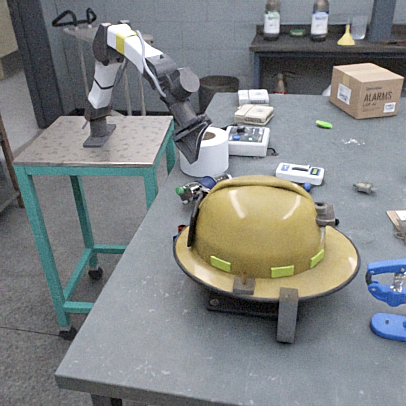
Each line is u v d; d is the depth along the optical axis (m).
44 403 1.651
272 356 0.768
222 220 0.769
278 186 0.782
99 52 1.291
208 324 0.837
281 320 0.752
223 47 3.670
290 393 0.705
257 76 3.300
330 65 3.568
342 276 0.782
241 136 1.484
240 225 0.751
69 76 4.101
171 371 0.749
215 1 3.495
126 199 2.920
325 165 1.386
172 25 3.662
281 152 1.481
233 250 0.763
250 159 1.443
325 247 0.843
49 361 1.815
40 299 2.132
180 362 0.765
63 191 3.048
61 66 3.945
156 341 0.806
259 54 3.215
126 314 0.867
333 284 0.766
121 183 3.115
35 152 1.504
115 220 2.706
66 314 1.831
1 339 1.926
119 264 1.002
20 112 4.521
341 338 0.796
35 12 3.541
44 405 1.643
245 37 3.591
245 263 0.765
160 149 1.516
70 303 1.806
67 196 2.986
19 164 1.449
